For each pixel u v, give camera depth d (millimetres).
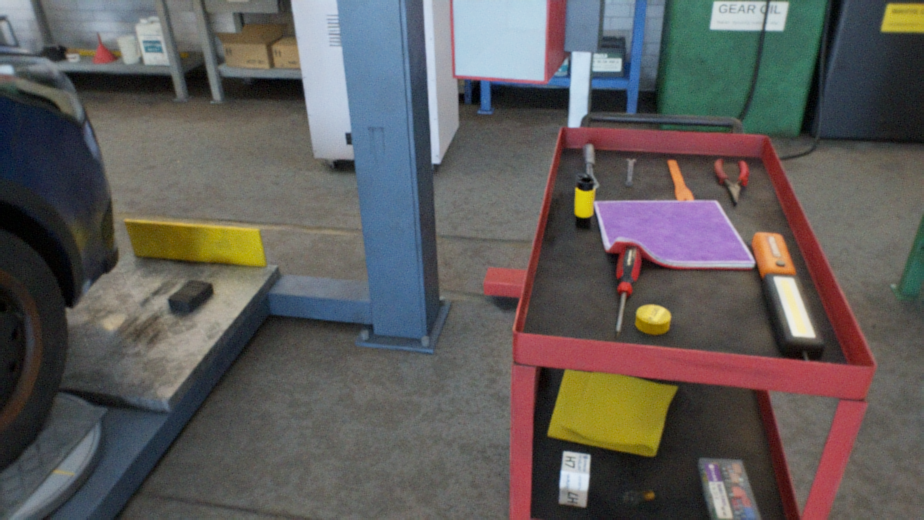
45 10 5017
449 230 2906
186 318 2126
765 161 1411
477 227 2922
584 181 1176
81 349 2006
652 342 919
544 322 964
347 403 2014
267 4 4100
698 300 1000
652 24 4250
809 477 1735
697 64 3584
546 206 1243
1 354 1574
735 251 1100
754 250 1093
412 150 1913
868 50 3394
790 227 1179
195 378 1930
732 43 3501
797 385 823
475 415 1957
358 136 1924
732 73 3572
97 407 1773
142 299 2224
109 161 3672
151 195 3288
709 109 3686
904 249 2672
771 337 921
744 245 1116
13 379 1622
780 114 3627
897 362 2103
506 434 1891
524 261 2673
